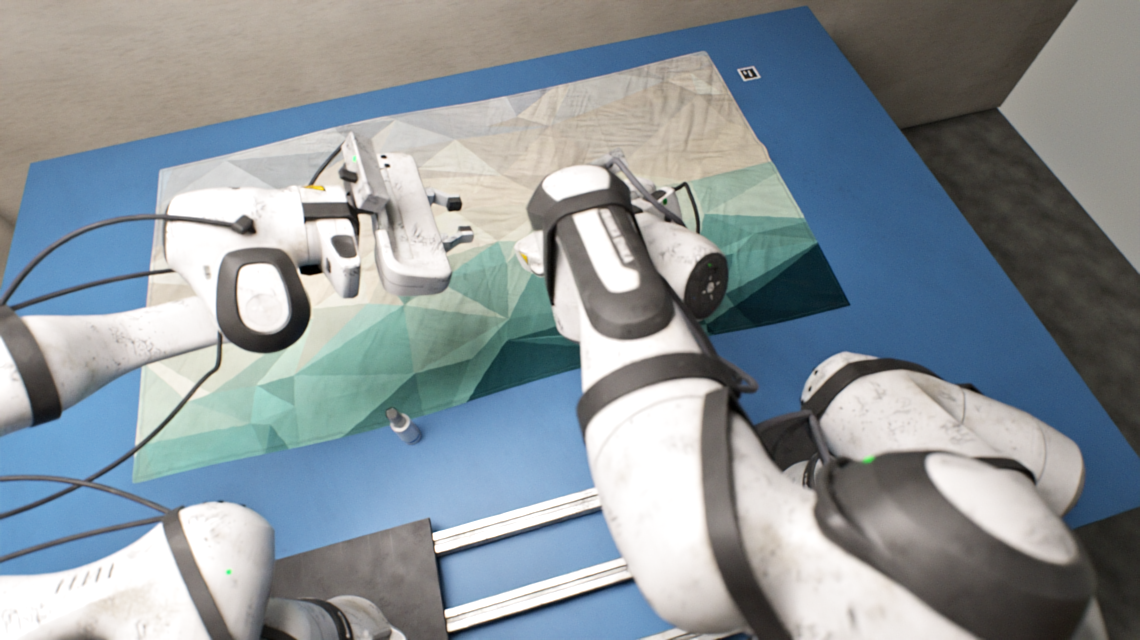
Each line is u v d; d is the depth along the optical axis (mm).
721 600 291
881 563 257
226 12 1289
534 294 1094
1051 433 526
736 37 1431
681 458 322
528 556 880
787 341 1040
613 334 395
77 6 1198
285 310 610
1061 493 507
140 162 1273
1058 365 1009
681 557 292
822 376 575
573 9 1508
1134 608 1506
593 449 383
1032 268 2002
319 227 624
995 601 233
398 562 844
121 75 1340
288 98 1505
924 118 2287
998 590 233
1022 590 231
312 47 1409
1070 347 1860
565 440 963
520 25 1507
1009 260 2019
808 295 1083
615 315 396
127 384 1024
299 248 630
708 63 1387
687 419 344
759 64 1384
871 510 268
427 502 920
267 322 604
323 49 1420
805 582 287
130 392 1017
